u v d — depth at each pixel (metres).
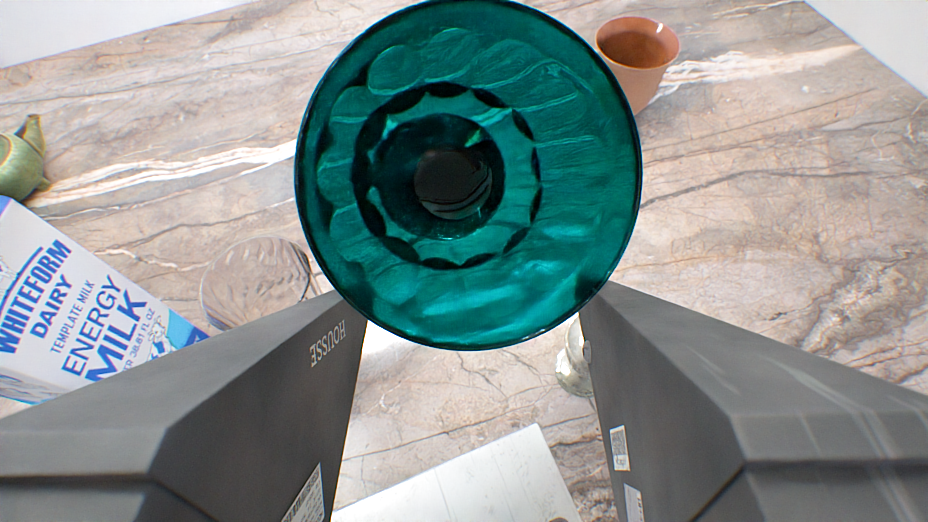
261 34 0.692
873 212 0.504
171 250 0.518
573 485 0.390
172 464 0.057
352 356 0.130
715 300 0.463
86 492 0.054
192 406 0.062
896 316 0.448
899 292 0.459
